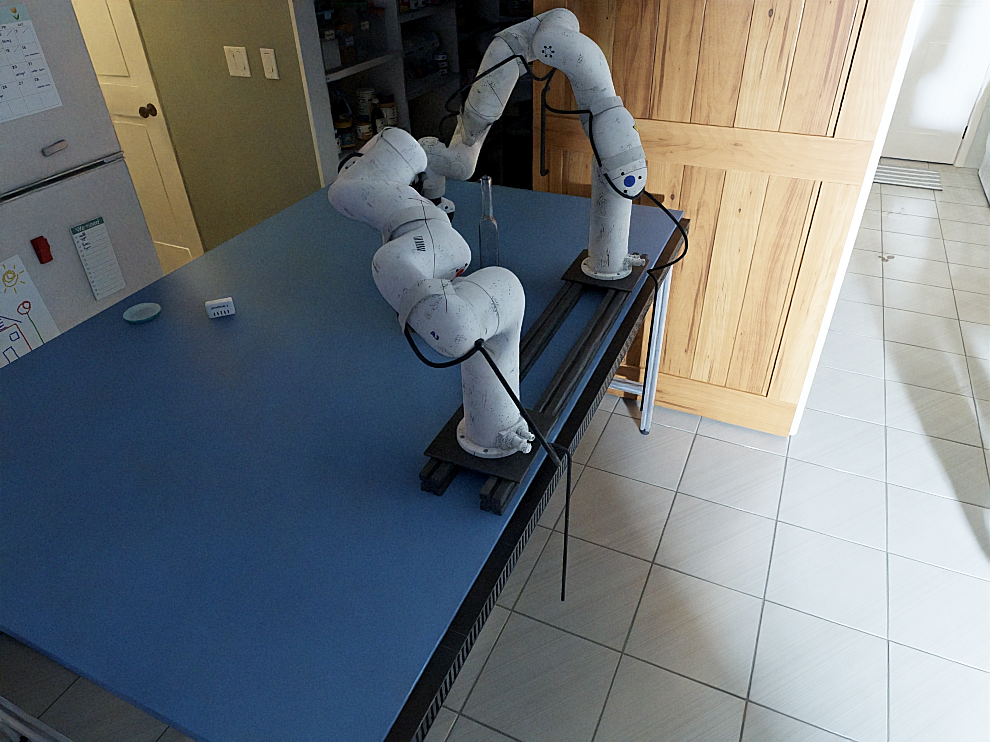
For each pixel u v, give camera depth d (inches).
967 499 89.25
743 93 77.70
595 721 66.52
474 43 172.11
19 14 56.06
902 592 77.72
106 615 37.03
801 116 76.41
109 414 51.89
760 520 87.31
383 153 42.17
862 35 69.49
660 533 85.98
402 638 35.51
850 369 114.21
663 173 86.73
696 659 71.66
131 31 113.72
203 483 45.43
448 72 153.82
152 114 121.84
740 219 85.70
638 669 70.92
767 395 97.21
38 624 36.63
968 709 66.29
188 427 50.37
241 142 116.58
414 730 31.63
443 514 42.64
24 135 58.69
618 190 56.26
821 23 70.84
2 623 36.72
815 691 68.36
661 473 94.89
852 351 118.64
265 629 36.13
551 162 91.99
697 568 81.36
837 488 91.59
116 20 114.12
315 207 86.21
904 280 139.64
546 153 91.59
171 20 108.80
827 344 120.67
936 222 163.58
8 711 60.14
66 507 43.86
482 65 55.95
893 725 65.27
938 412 104.25
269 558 40.07
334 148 114.00
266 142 114.19
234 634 35.91
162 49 112.87
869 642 72.65
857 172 76.63
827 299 85.97
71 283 65.81
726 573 80.64
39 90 58.95
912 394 108.13
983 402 105.98
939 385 109.91
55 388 54.91
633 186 56.61
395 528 41.78
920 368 113.94
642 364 104.11
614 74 82.68
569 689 69.31
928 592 77.61
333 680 33.66
